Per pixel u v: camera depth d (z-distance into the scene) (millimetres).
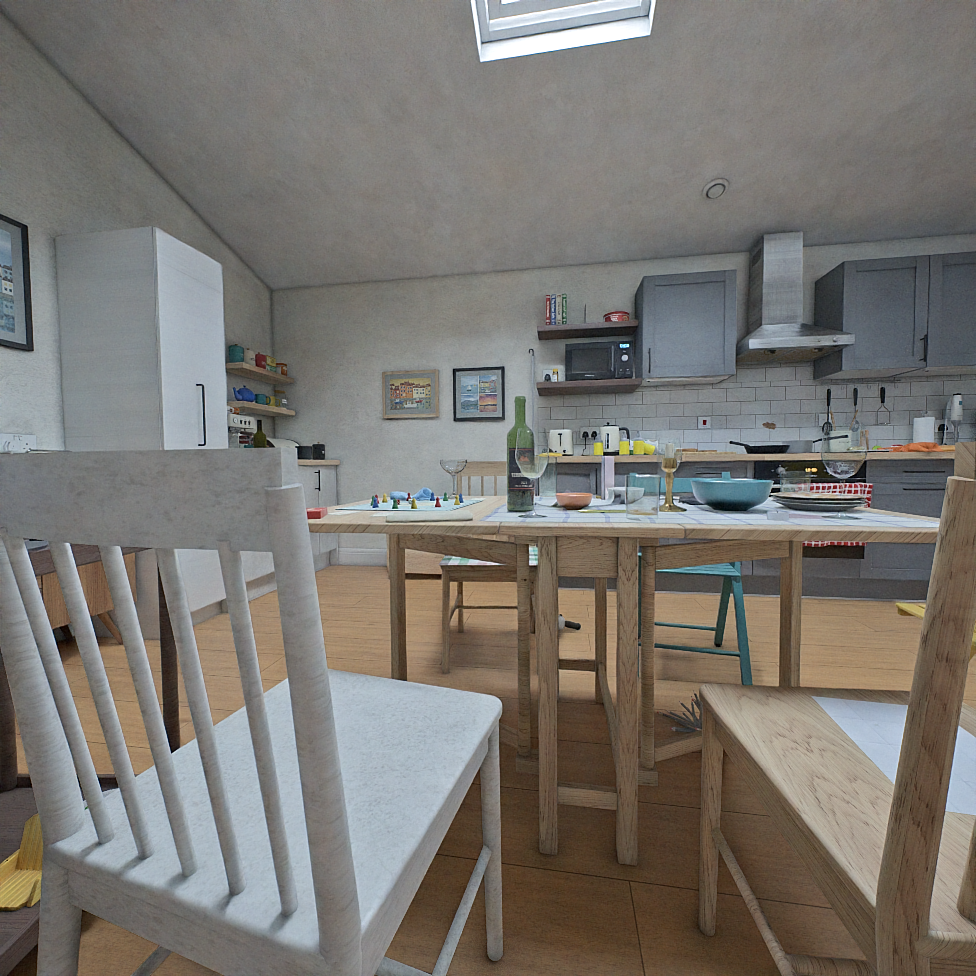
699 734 1085
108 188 2453
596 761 1269
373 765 598
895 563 2627
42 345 2138
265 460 317
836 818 502
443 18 1954
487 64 2120
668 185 2712
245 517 322
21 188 2058
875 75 2108
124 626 383
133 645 388
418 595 2895
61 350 2211
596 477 2835
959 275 2730
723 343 2961
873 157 2497
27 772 1247
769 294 2975
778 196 2760
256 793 549
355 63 2135
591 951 776
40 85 2135
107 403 2181
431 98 2276
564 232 3096
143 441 2156
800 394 3182
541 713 958
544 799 964
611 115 2326
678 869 931
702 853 799
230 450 323
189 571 2283
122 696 1655
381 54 2095
